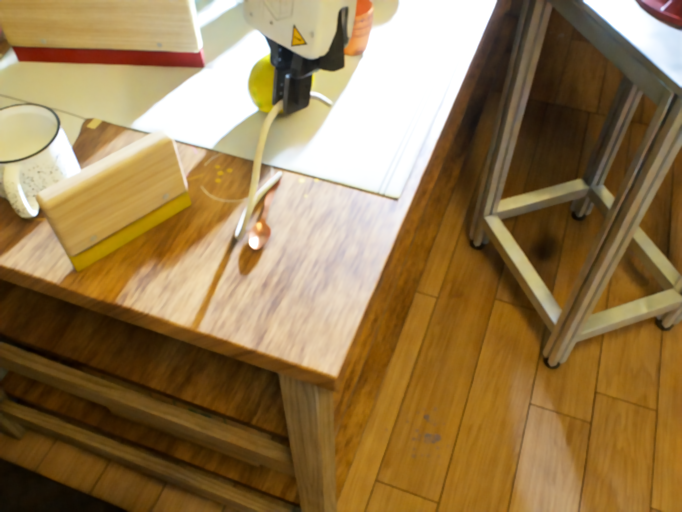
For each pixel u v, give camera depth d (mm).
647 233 1755
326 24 528
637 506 1292
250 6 569
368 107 824
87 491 1307
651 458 1355
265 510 1149
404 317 1411
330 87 851
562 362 1472
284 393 696
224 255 672
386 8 977
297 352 598
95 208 615
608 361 1502
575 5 1060
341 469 1196
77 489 1309
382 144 779
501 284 1643
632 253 1710
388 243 683
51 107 823
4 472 1301
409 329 1556
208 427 932
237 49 906
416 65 883
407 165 754
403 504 1293
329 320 621
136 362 998
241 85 853
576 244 1729
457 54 898
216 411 948
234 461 1205
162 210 688
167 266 662
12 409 1271
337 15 531
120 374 985
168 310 627
